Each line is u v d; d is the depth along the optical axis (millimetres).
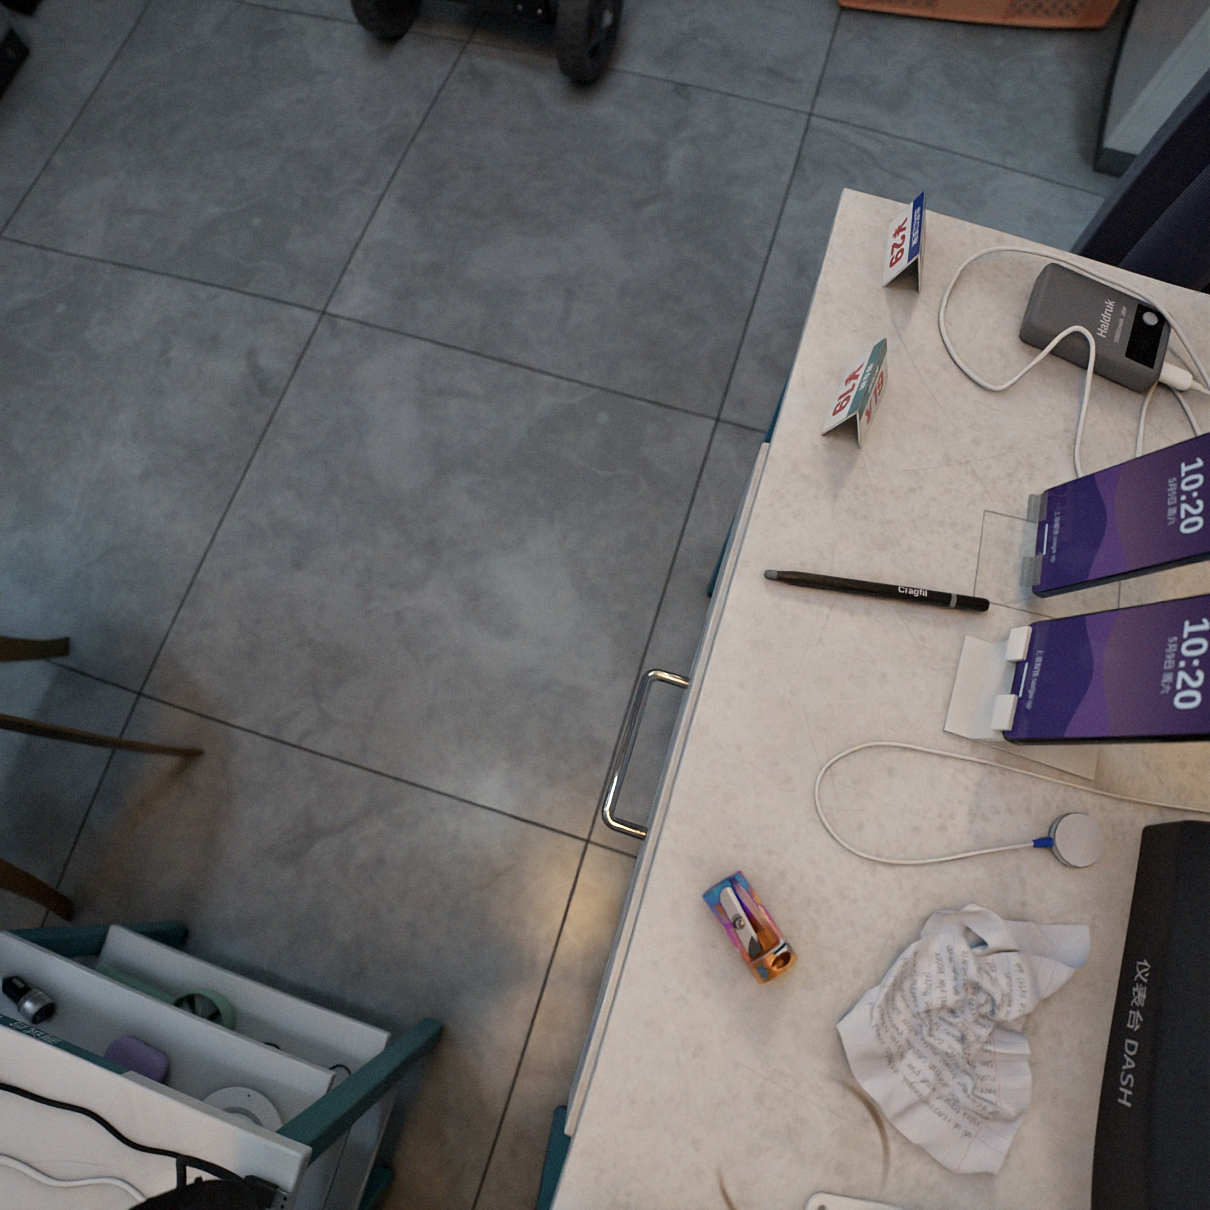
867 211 618
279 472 1504
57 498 1495
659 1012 457
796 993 459
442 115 1757
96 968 995
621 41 1822
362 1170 953
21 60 1820
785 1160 433
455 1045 1222
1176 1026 407
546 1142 1181
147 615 1426
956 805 488
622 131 1736
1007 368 576
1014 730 459
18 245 1676
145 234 1675
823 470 554
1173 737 373
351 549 1458
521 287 1619
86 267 1654
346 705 1375
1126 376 560
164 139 1757
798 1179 430
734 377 1554
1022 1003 433
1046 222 1663
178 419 1540
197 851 1308
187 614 1425
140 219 1688
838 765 496
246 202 1694
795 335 1580
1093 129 1743
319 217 1677
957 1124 435
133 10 1877
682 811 489
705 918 471
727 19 1845
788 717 505
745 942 451
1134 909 464
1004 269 602
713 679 512
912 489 549
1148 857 467
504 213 1673
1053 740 434
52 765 1349
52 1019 793
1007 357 579
